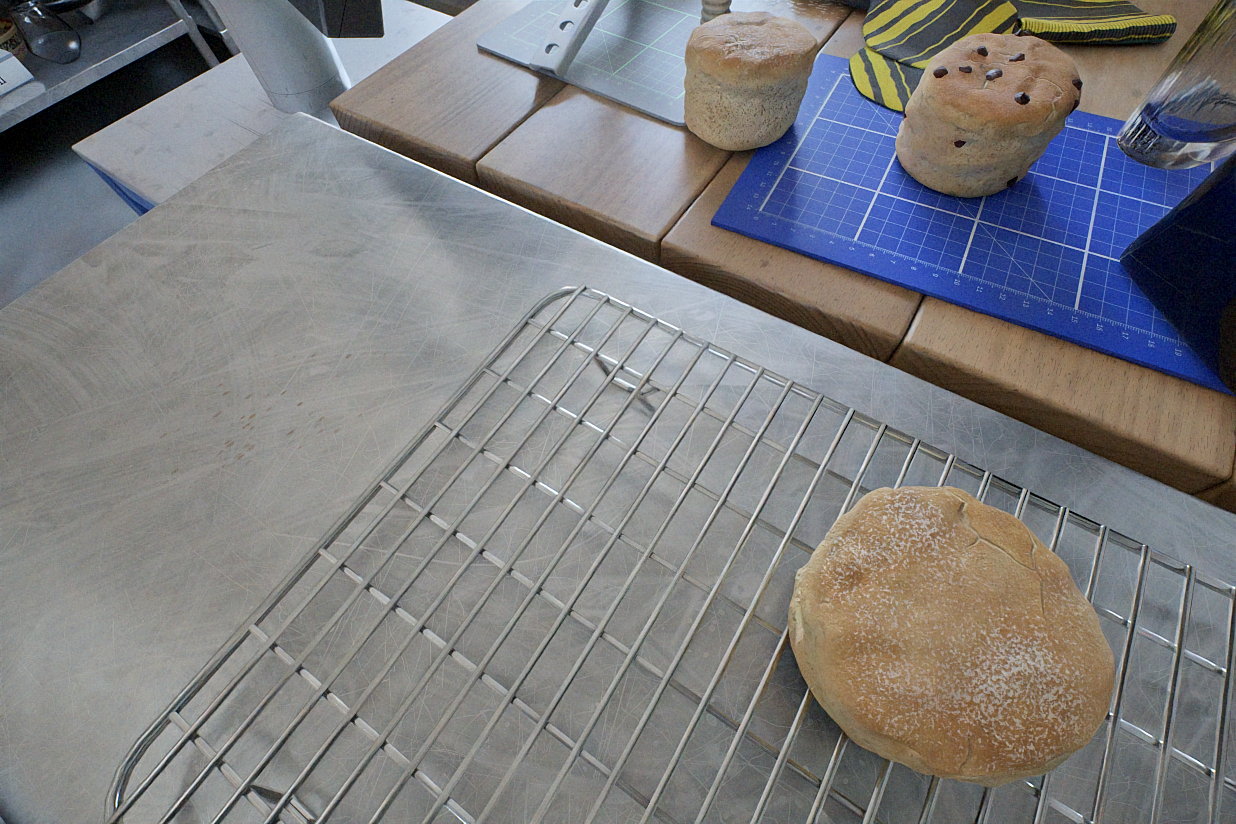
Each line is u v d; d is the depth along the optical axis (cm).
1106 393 22.5
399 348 25.2
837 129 31.4
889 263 26.1
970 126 25.0
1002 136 24.9
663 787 15.0
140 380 24.9
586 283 26.7
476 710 17.7
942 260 26.1
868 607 12.4
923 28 35.1
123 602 19.9
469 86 35.8
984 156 25.6
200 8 202.9
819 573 13.1
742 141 29.8
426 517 21.0
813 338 24.5
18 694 18.5
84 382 24.9
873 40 35.7
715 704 17.5
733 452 21.9
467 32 39.2
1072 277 25.3
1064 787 16.1
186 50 218.7
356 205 30.3
